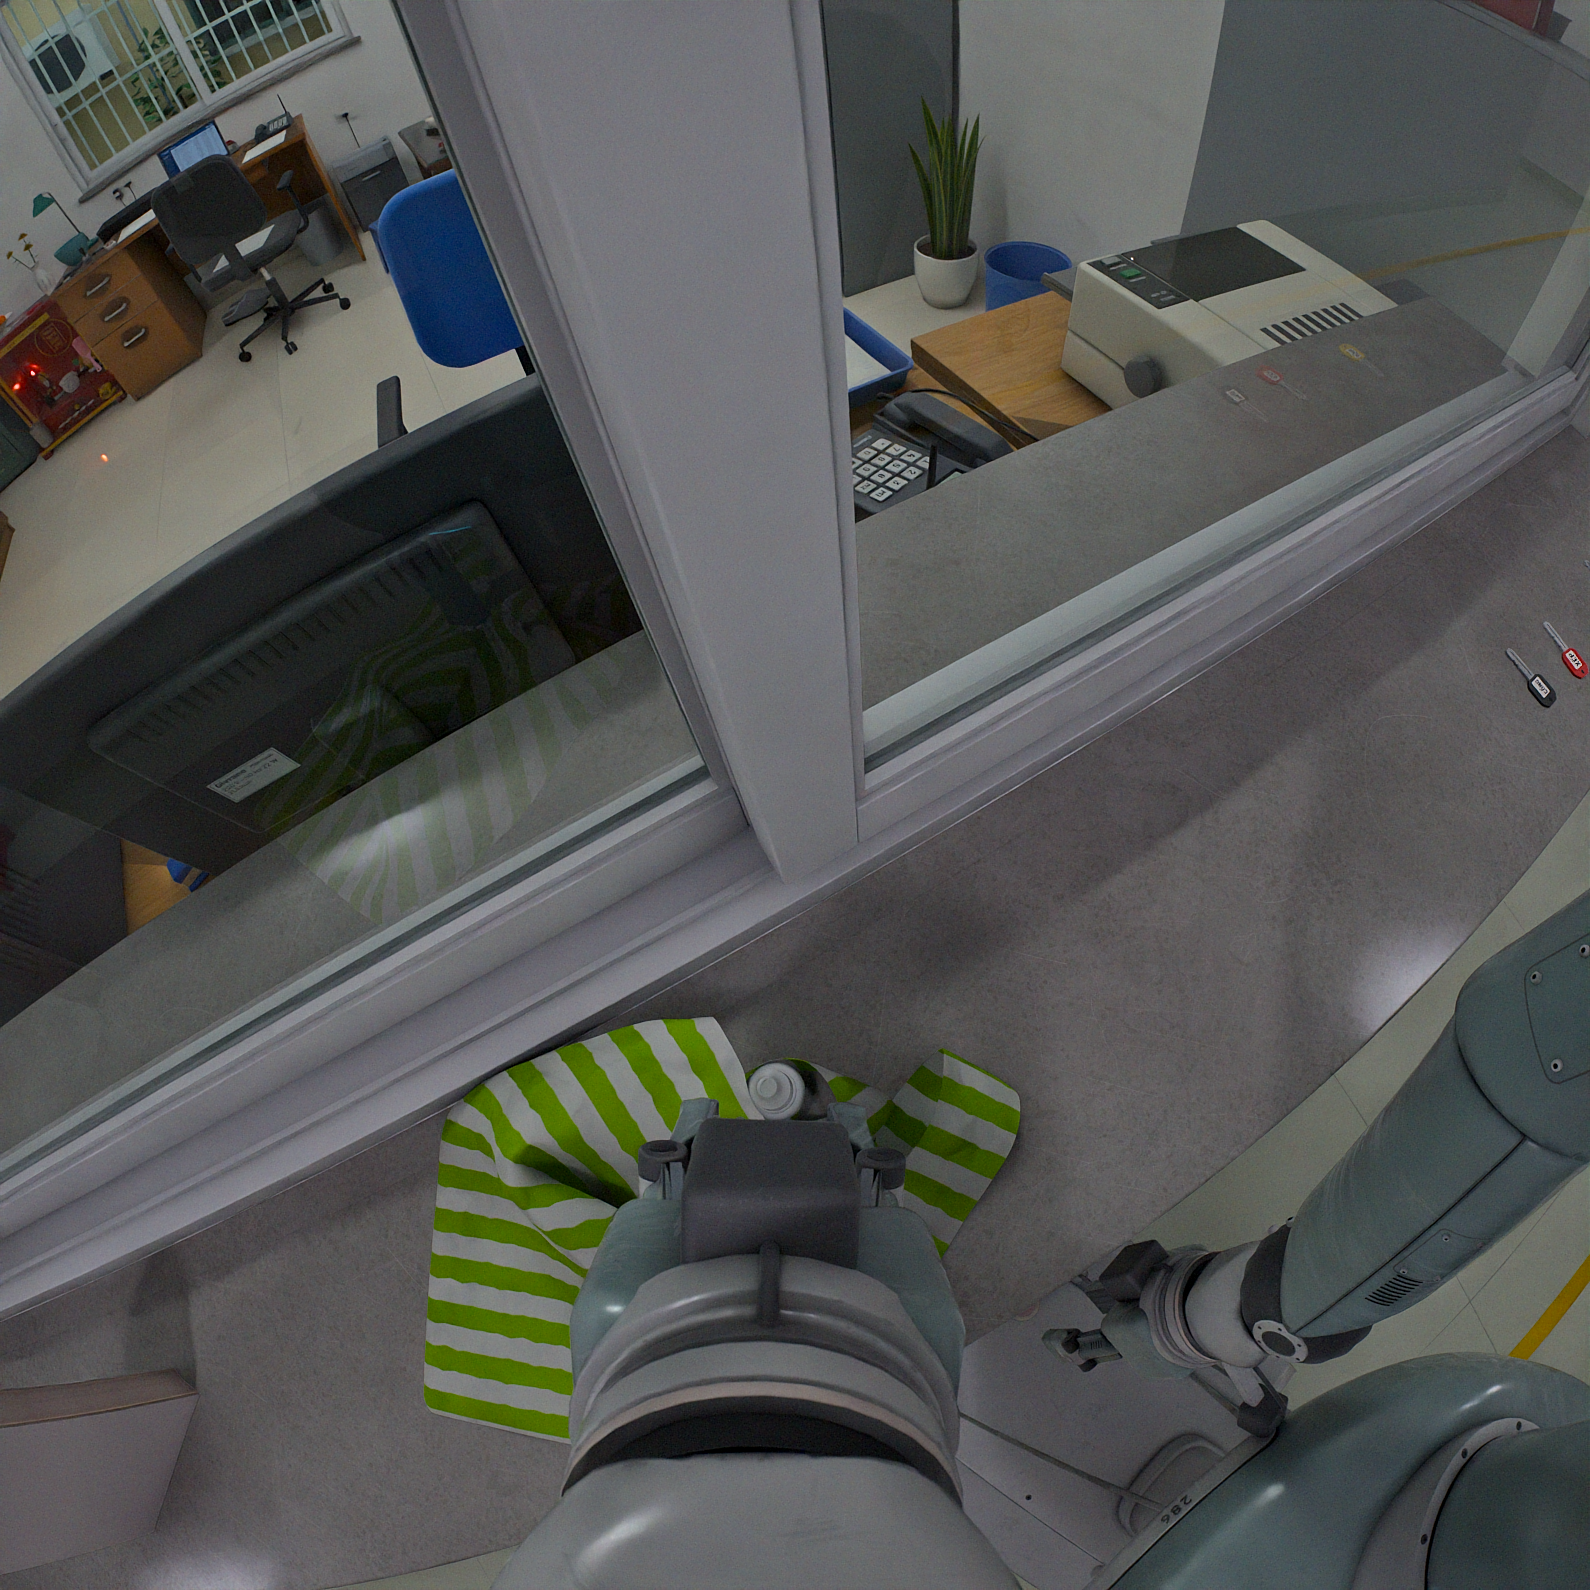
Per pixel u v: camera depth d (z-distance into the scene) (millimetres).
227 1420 299
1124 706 403
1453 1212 181
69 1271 320
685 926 379
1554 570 433
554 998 371
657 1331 109
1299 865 373
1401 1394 291
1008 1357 891
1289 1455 295
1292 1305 257
